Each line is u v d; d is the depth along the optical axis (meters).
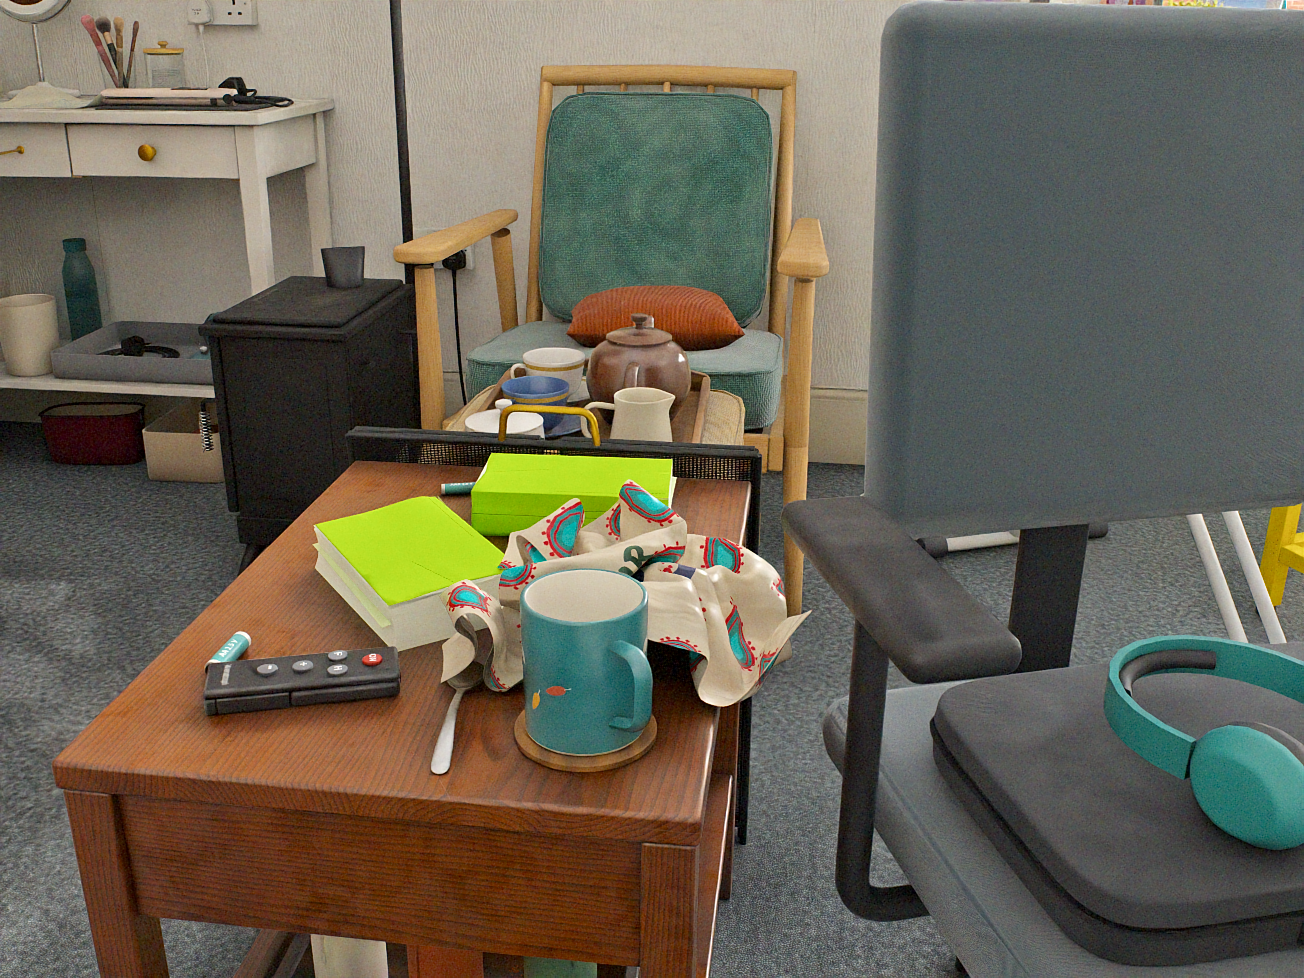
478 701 0.880
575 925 0.809
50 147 2.404
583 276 2.448
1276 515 2.064
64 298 2.919
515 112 2.642
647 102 2.444
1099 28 0.896
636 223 2.438
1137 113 0.919
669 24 2.541
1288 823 0.728
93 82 2.729
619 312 2.128
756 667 0.943
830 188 2.617
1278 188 0.961
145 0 2.652
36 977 1.306
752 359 2.091
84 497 2.573
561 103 2.465
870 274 2.670
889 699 1.022
